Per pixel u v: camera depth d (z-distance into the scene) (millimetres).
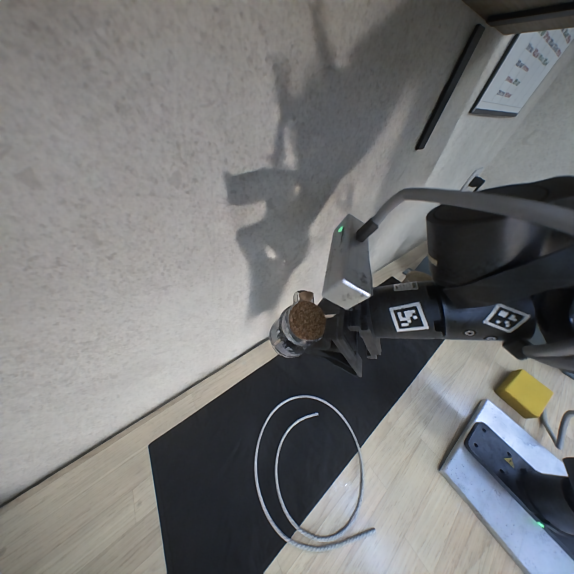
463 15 212
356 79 185
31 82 90
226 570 236
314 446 325
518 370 422
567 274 90
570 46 452
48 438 246
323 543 255
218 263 229
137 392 299
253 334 420
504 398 392
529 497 275
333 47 155
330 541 256
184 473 293
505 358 464
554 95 548
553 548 255
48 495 270
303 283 406
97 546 243
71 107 100
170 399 381
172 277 203
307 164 214
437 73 245
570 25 227
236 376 399
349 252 130
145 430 328
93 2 86
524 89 437
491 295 111
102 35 93
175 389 367
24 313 145
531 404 369
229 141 154
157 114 121
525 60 352
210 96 130
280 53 138
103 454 304
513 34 289
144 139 124
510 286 104
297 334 231
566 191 88
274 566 240
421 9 179
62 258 138
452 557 253
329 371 417
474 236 102
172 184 149
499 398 398
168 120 125
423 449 331
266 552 247
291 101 163
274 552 247
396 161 320
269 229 244
